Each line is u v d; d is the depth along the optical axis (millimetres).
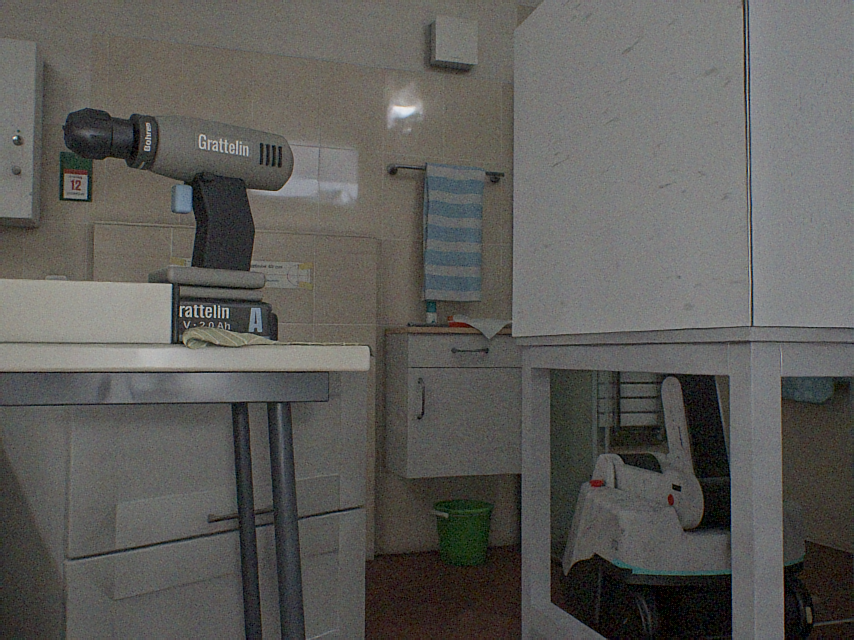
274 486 745
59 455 1581
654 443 3544
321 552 1981
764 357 1136
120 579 1606
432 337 2948
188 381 691
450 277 3189
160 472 1682
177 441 1712
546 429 1828
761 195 1123
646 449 3544
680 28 1275
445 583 2757
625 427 3501
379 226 3198
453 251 3197
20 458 1707
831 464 3318
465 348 2987
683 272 1254
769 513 1128
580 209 1580
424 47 3289
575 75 1609
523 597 1836
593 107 1540
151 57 2949
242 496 1082
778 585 1127
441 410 2948
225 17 3040
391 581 2777
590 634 1604
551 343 1702
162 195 2942
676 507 2141
